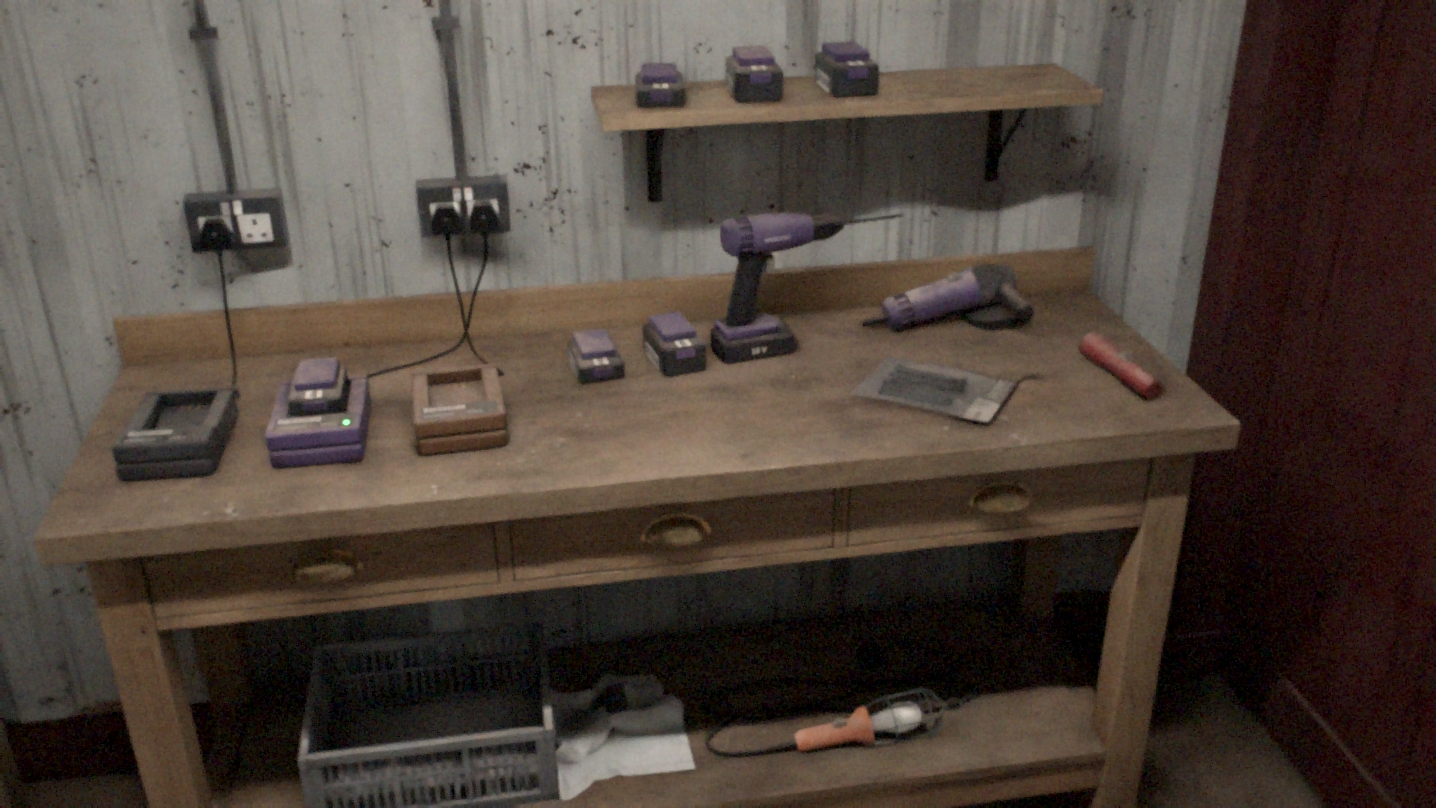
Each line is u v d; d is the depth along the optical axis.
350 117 2.182
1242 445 2.613
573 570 1.967
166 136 2.145
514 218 2.305
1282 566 2.592
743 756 2.318
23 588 2.413
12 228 2.166
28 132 2.080
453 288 2.304
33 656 2.477
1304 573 2.520
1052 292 2.468
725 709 2.430
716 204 2.344
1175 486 2.087
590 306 2.321
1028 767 2.306
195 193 2.146
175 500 1.831
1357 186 2.266
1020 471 2.028
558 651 2.587
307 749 2.124
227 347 2.240
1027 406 2.060
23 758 2.573
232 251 2.223
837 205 2.398
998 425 2.005
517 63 2.190
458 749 2.146
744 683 2.484
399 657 2.389
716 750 2.320
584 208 2.281
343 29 2.120
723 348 2.192
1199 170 2.453
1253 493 2.646
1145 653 2.231
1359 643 2.371
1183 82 2.390
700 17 2.207
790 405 2.070
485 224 2.187
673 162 2.310
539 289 2.294
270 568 1.878
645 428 2.007
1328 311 2.376
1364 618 2.350
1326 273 2.353
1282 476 2.540
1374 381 2.266
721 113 2.042
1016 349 2.249
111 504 1.823
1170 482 2.082
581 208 2.283
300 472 1.897
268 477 1.885
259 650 2.598
